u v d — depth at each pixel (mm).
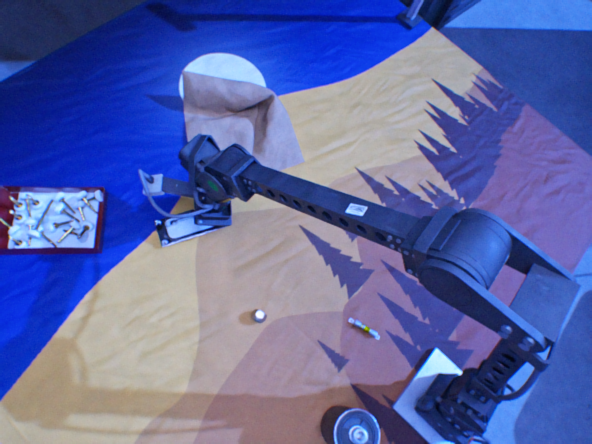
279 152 938
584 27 2459
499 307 353
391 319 858
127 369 740
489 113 1114
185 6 1069
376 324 849
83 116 906
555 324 354
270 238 877
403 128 1045
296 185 541
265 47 1064
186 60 1007
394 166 998
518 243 387
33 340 730
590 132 2142
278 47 1072
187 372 755
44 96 907
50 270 778
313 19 1129
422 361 837
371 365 817
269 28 1090
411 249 398
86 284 780
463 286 364
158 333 771
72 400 707
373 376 809
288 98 1018
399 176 990
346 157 984
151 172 885
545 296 370
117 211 842
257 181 576
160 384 740
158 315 783
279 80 1033
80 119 902
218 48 1037
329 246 893
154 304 789
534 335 348
